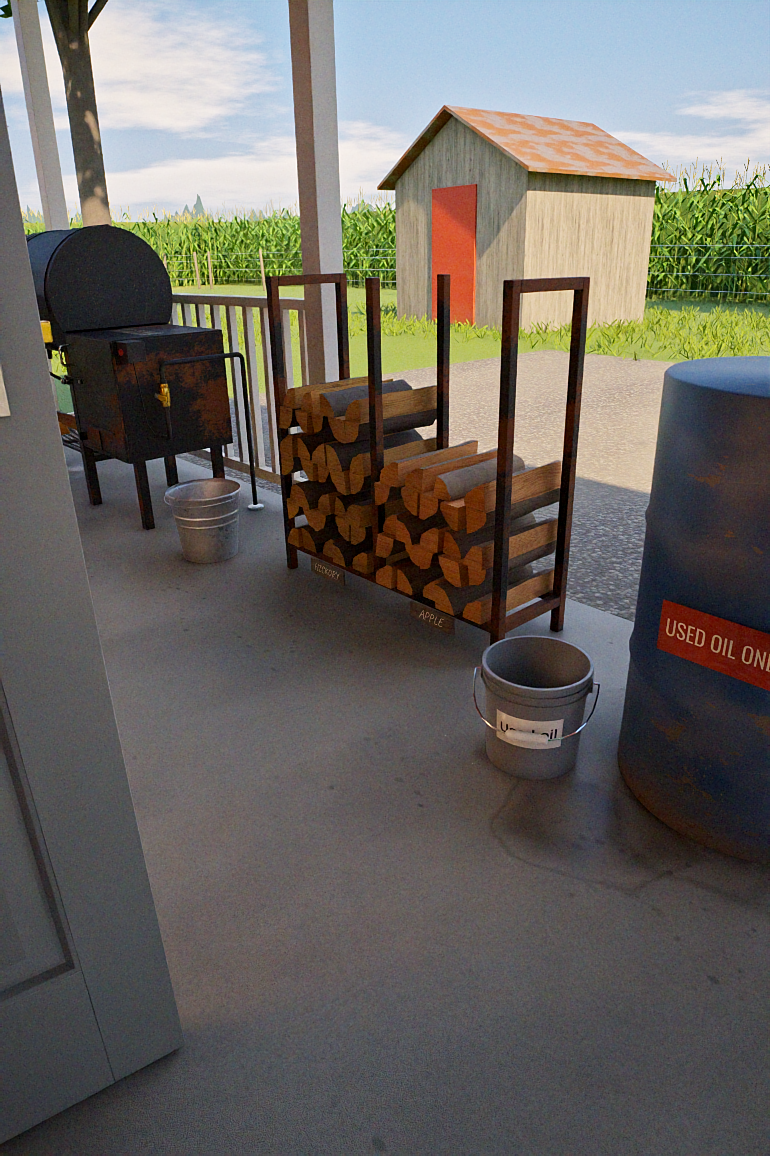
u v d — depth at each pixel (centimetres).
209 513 272.8
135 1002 100.2
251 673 207.8
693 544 129.5
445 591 211.4
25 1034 91.7
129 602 251.5
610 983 117.4
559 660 173.5
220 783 164.7
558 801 157.5
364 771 167.9
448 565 208.5
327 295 277.8
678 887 135.1
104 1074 101.2
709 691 133.8
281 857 144.1
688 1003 113.7
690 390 124.4
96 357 293.5
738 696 130.1
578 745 167.6
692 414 124.6
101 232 311.3
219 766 170.2
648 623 146.2
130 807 89.9
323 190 263.7
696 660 133.8
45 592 76.0
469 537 210.0
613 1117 98.4
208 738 180.1
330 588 259.4
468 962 121.7
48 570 75.4
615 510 333.0
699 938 124.7
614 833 148.4
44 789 82.8
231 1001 115.7
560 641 171.9
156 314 337.8
